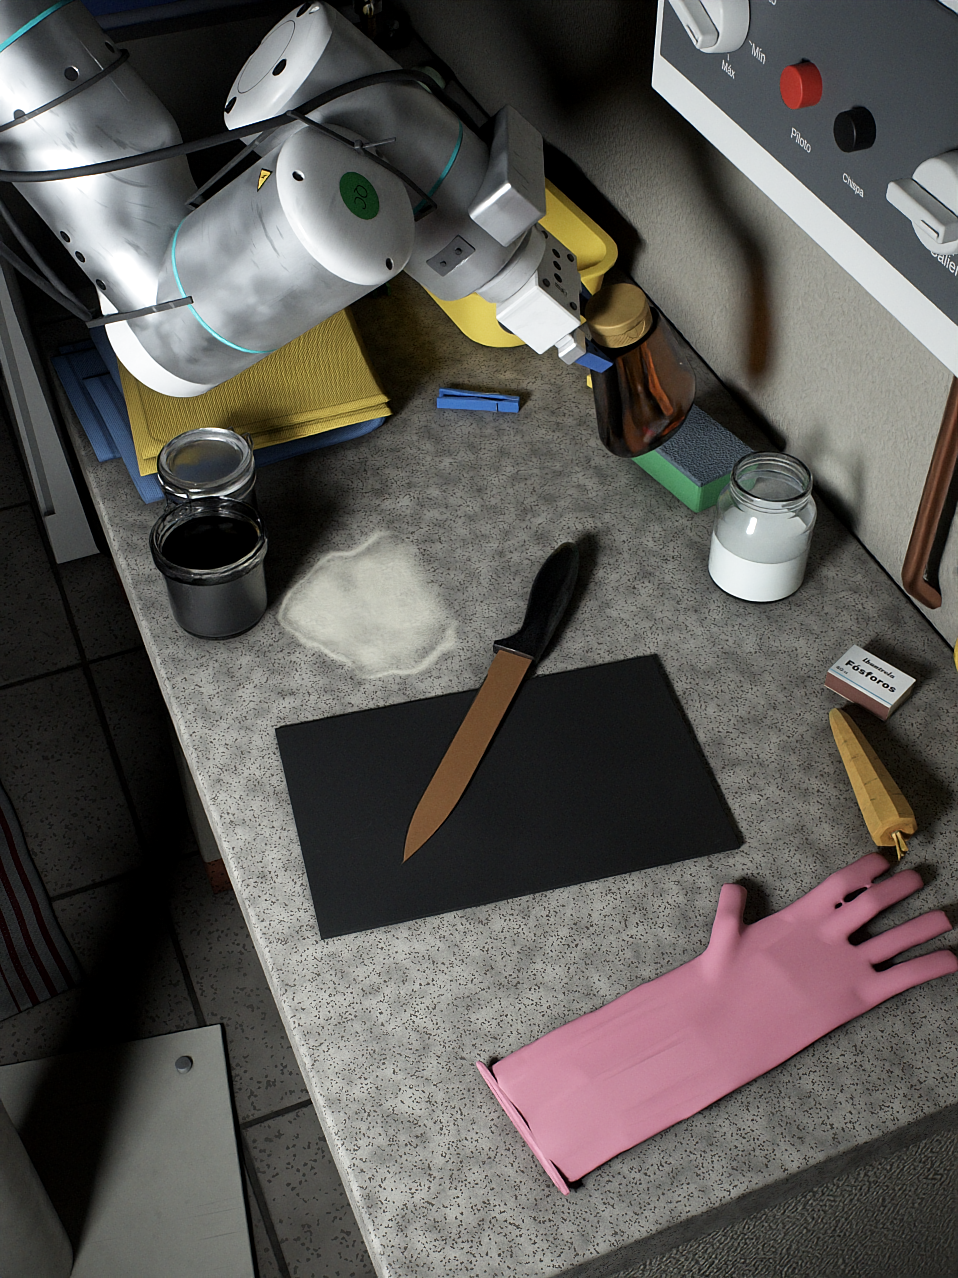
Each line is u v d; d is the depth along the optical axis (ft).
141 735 7.279
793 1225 3.119
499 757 3.529
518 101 5.403
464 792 3.458
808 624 3.841
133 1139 5.817
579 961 3.167
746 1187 2.830
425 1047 3.031
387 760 3.523
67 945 6.442
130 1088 5.964
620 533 4.075
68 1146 5.795
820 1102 2.946
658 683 3.687
